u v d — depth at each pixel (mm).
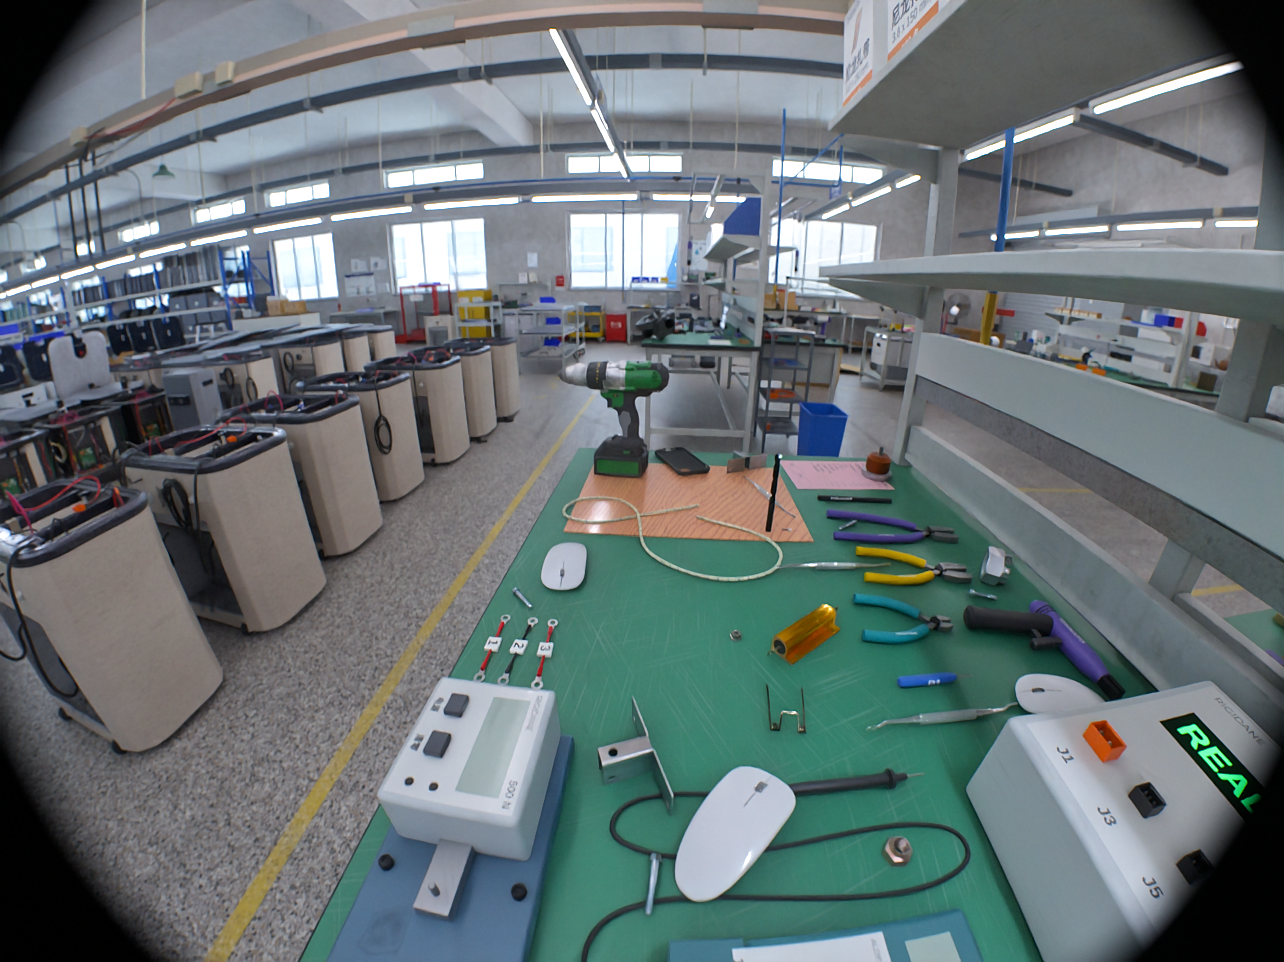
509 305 9156
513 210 8845
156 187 6997
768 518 701
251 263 7443
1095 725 231
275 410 1865
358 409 1961
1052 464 526
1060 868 183
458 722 299
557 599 552
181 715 981
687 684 430
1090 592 447
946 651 453
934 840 267
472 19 1377
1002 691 391
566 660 457
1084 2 262
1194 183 3904
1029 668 414
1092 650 391
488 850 250
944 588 561
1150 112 4240
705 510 777
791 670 444
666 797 307
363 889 220
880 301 882
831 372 3569
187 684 1018
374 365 2883
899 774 314
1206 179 3714
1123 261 212
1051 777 215
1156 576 415
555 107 7355
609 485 867
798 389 5418
